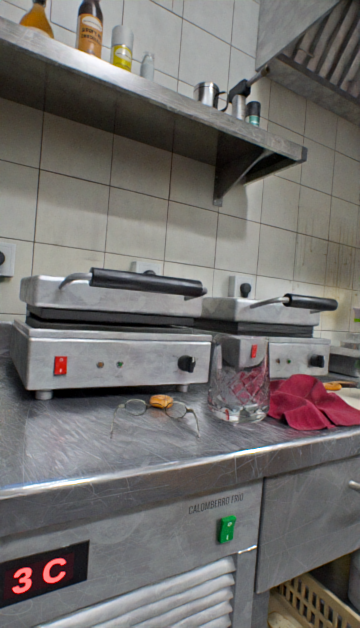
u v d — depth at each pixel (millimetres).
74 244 990
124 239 1063
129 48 898
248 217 1294
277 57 1197
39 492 302
